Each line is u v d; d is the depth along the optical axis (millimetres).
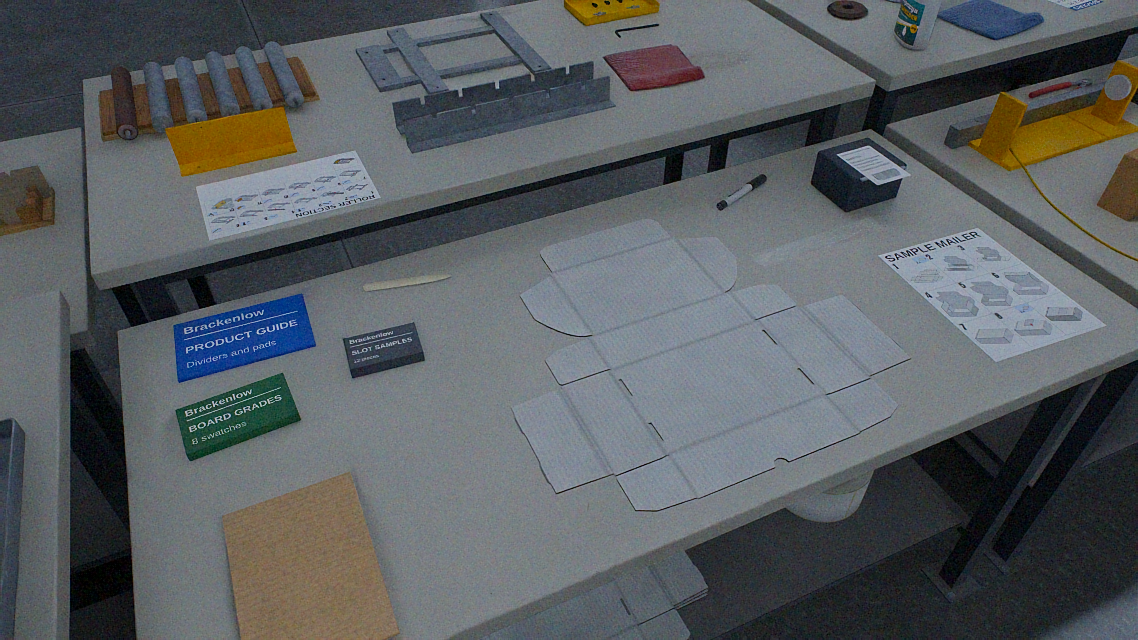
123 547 1672
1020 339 1250
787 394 1166
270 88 1623
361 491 1050
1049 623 1752
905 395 1167
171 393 1178
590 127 1540
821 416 1135
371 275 1374
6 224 1465
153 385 1190
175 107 1565
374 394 1174
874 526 1697
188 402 1165
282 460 1087
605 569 966
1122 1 1953
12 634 803
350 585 934
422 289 1346
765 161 1634
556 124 1550
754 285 1349
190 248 1268
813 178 1555
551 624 1532
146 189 1390
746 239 1443
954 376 1194
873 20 1893
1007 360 1218
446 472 1071
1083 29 1850
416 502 1037
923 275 1365
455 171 1429
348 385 1187
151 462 1087
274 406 1137
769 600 1576
